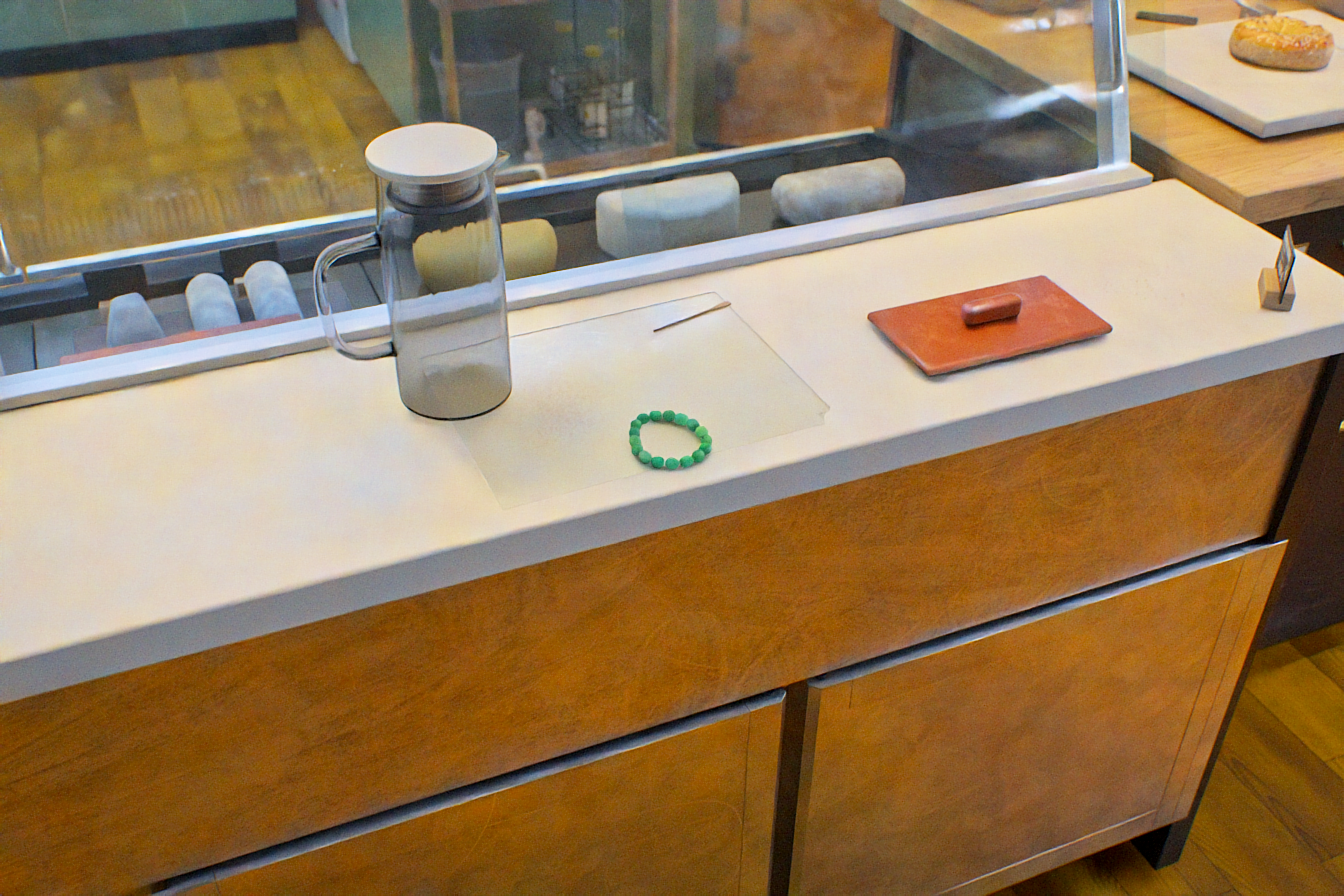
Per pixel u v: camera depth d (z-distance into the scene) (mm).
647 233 1715
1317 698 2093
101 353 1360
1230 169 1491
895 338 1202
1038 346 1196
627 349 1206
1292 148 1540
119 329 1507
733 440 1093
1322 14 1841
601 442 1088
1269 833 1881
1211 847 1861
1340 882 1816
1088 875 1821
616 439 1092
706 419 1117
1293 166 1499
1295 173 1484
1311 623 2061
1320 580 1999
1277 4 1971
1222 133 1574
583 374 1171
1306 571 1968
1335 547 1963
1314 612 2045
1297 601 2006
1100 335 1223
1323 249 1573
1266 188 1451
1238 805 1921
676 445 1086
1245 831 1884
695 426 1095
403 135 1035
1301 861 1843
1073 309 1245
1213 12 1938
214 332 1396
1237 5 1966
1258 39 1656
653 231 1712
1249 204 1445
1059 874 1822
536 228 1708
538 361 1188
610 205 1727
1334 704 2083
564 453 1076
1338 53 1714
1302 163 1506
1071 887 1805
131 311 1508
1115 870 1828
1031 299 1259
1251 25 1687
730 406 1133
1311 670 2142
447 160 998
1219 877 1821
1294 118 1543
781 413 1125
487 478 1048
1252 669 2143
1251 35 1665
